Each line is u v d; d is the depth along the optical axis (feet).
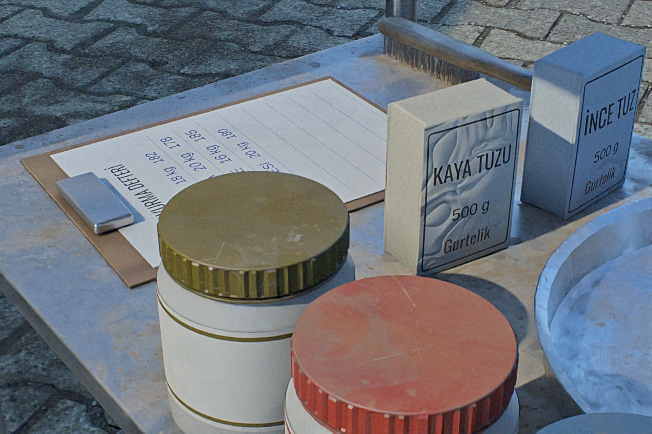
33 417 3.917
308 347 1.604
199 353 1.883
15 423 3.873
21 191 2.849
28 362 4.164
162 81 6.375
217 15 7.276
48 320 2.371
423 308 1.685
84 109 6.048
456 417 1.500
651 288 2.449
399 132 2.387
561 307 2.374
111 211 2.672
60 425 3.862
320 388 1.529
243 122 3.158
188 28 7.076
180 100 3.317
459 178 2.399
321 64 3.546
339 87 3.361
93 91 6.268
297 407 1.632
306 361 1.576
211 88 3.391
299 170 2.912
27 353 4.211
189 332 1.872
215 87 3.397
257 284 1.794
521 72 3.187
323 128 3.123
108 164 2.944
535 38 6.945
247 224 1.897
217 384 1.902
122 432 3.674
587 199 2.743
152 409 2.124
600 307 2.389
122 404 2.138
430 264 2.490
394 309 1.683
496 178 2.464
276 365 1.872
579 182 2.675
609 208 2.766
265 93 3.335
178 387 1.979
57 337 2.330
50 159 2.978
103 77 6.447
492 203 2.495
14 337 4.314
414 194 2.398
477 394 1.513
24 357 4.190
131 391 2.170
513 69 3.208
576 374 2.195
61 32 7.019
